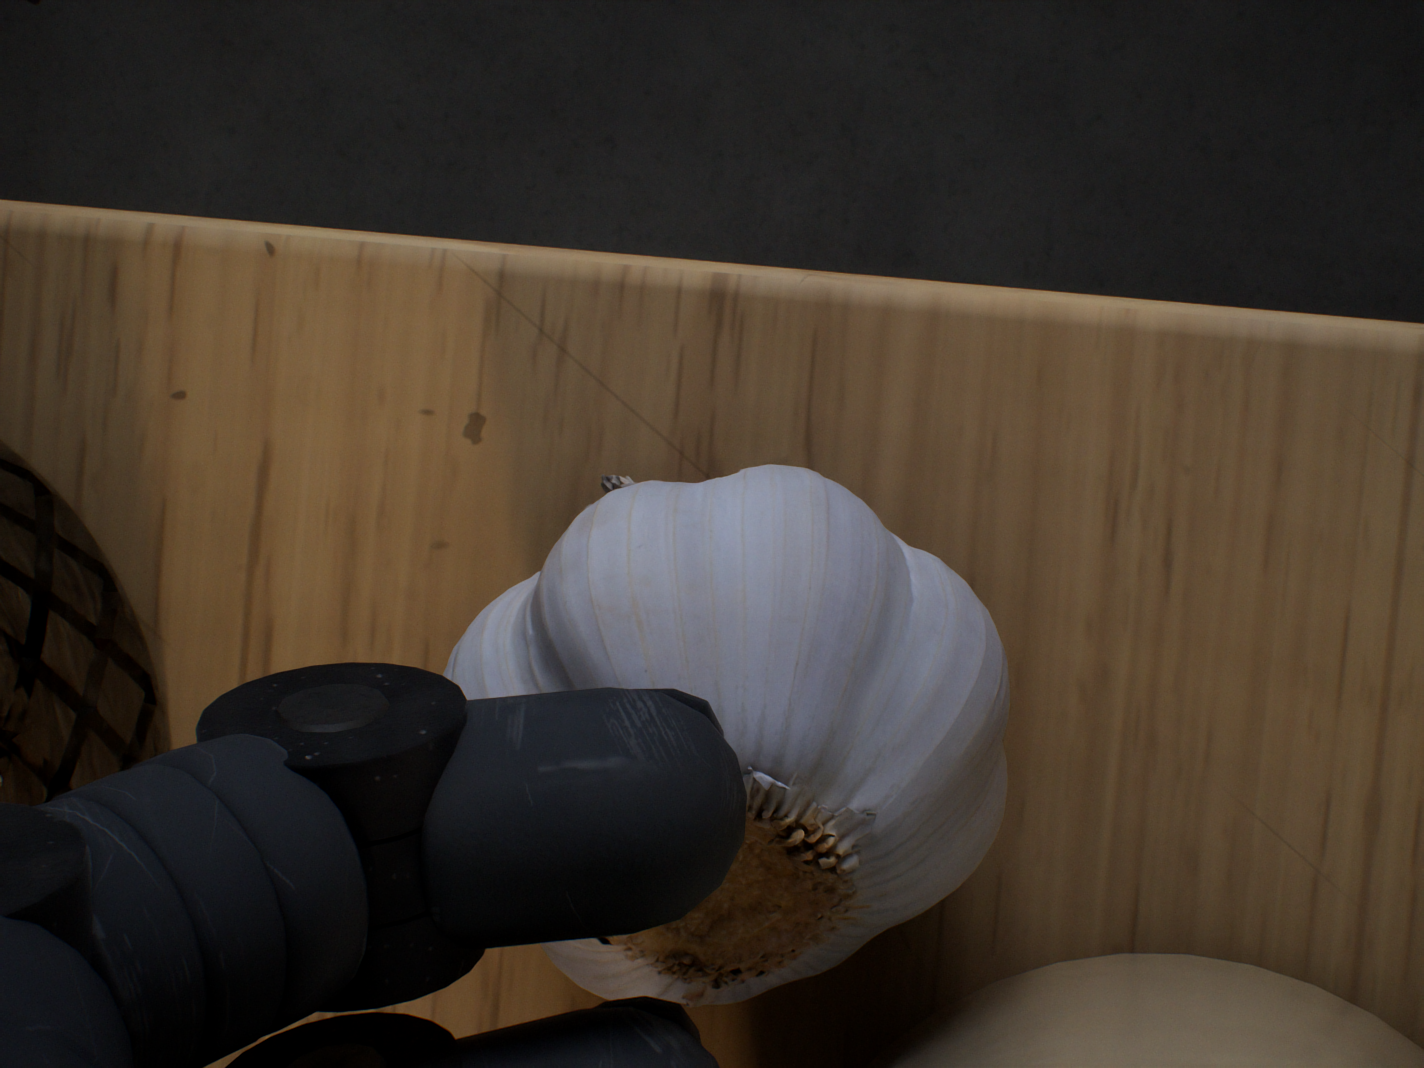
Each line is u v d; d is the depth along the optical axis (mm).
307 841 239
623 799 247
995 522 325
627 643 285
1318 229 1043
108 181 1113
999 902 327
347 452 336
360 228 1099
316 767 242
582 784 247
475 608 335
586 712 251
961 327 324
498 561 334
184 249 338
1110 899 325
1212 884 323
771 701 284
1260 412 319
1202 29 1045
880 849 290
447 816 246
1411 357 316
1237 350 319
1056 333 322
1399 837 320
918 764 291
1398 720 319
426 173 1093
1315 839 321
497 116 1088
